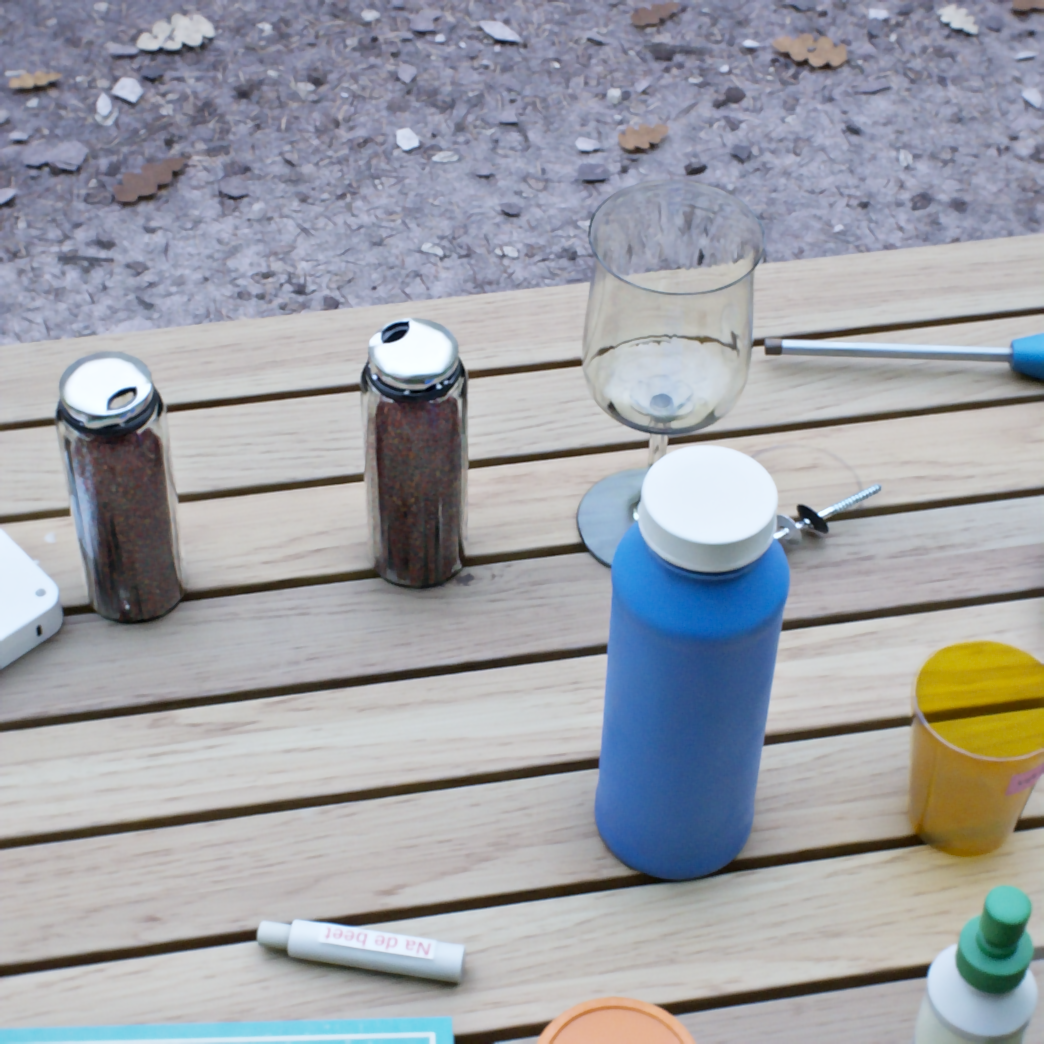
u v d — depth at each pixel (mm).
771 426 1240
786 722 1103
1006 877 1046
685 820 1006
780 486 1208
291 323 1285
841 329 1292
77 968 1005
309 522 1184
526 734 1095
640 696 956
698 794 992
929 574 1168
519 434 1230
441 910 1036
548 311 1295
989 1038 891
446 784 1081
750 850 1053
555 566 1167
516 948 1015
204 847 1048
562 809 1066
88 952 1011
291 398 1253
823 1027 992
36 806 1061
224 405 1248
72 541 1172
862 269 1325
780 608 929
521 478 1208
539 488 1203
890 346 1258
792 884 1041
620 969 1009
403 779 1076
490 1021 991
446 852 1049
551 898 1045
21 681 1110
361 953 997
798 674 1123
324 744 1089
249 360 1264
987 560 1175
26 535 1174
